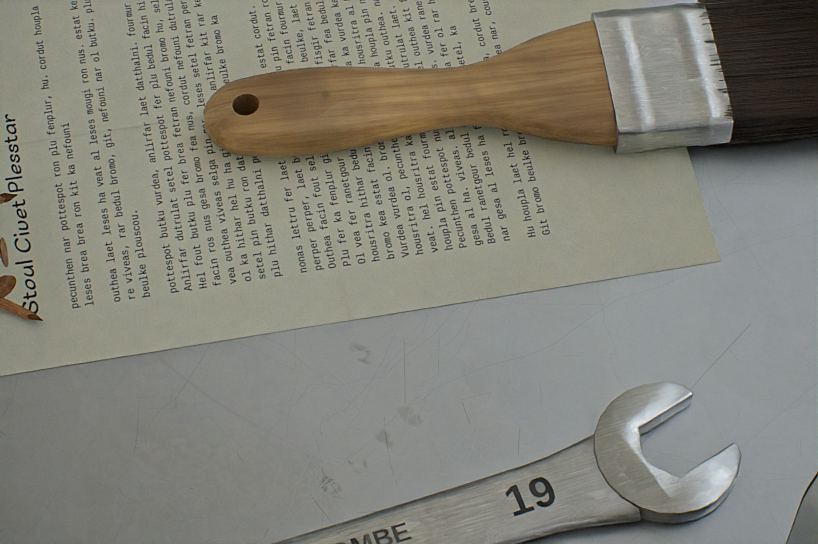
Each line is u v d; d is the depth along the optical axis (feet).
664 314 2.388
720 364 2.358
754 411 2.329
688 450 2.304
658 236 2.439
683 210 2.457
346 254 2.418
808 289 2.408
